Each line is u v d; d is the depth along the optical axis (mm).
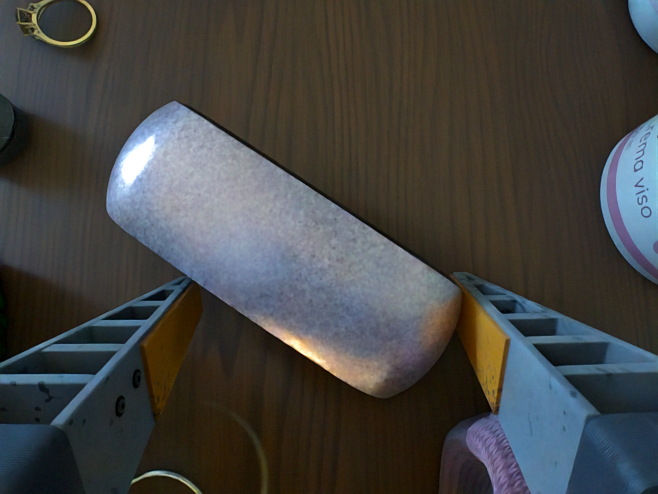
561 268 144
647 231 130
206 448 129
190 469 128
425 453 132
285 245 100
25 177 141
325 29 156
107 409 73
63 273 137
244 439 130
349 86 152
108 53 150
